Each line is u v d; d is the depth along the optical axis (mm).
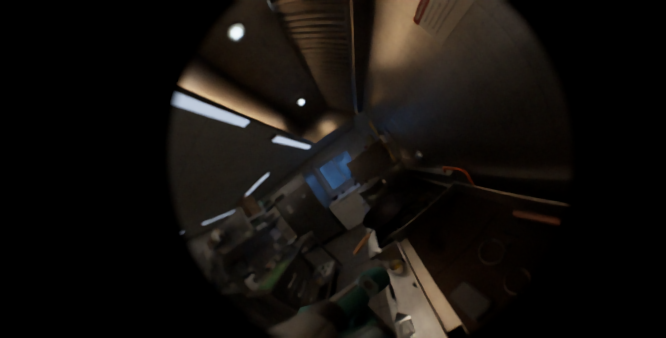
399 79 570
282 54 545
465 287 141
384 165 2001
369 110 1370
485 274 155
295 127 1219
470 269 201
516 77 134
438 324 103
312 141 1470
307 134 1540
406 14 250
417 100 564
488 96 239
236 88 423
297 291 626
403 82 560
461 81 293
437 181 878
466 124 381
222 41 184
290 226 2552
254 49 371
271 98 811
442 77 348
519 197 215
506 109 205
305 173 2813
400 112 799
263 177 1954
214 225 1478
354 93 1116
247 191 1861
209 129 463
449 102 396
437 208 567
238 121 659
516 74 130
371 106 1227
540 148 142
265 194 3131
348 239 2315
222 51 223
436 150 685
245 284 454
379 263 1270
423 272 307
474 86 262
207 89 206
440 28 213
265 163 1681
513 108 183
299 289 661
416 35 298
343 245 2169
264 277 661
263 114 662
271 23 309
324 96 1265
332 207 2649
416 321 194
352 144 3479
